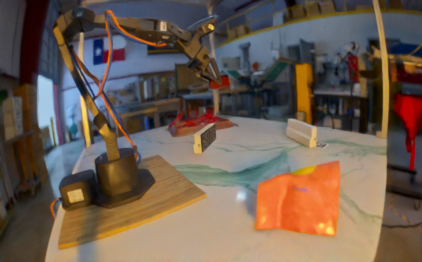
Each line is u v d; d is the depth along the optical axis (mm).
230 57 8083
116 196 371
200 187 449
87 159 706
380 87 5187
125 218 309
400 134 2570
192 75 6384
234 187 435
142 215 323
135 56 6924
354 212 258
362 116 1456
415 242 516
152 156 671
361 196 292
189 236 284
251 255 234
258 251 239
